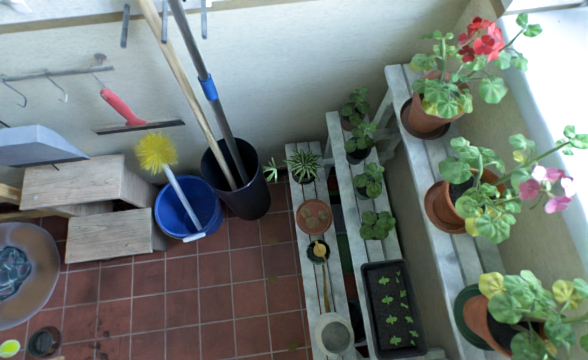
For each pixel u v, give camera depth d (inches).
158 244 52.30
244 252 55.65
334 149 36.99
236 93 33.72
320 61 30.56
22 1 20.70
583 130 19.71
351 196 35.15
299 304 52.87
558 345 16.61
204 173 41.01
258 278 54.24
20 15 21.70
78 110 32.85
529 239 22.76
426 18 27.04
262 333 51.49
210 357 50.42
